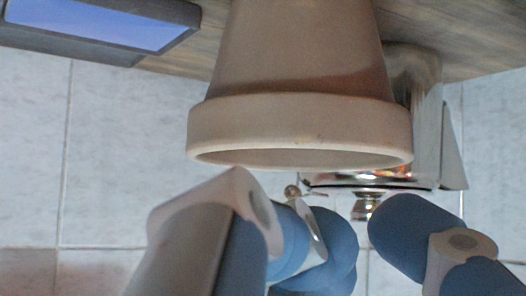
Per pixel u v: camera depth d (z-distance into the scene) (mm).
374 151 228
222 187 87
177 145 510
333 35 240
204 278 66
